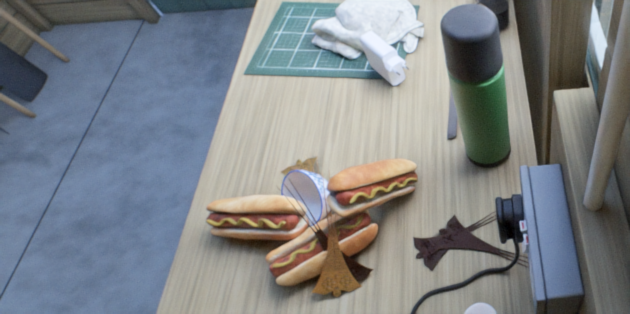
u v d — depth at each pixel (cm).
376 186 60.5
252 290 60.7
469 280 61.0
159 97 195.0
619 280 34.9
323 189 61.6
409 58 84.7
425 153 73.0
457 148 73.6
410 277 61.8
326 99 79.1
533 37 107.6
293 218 59.7
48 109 190.9
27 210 165.0
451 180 70.2
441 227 65.9
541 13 85.9
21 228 161.1
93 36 215.5
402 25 84.4
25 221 162.6
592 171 33.4
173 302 59.7
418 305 59.3
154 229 161.3
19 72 189.0
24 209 165.2
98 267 153.5
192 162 176.9
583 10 41.9
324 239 59.4
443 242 64.2
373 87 80.7
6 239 158.8
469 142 66.3
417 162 72.0
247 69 82.5
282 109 77.8
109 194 168.9
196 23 221.0
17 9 205.7
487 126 62.0
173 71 203.4
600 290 34.4
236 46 212.4
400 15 84.5
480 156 68.5
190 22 221.3
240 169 71.1
